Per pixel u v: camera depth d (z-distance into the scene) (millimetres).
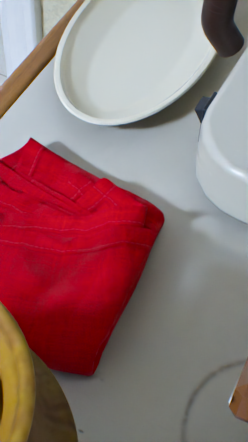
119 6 552
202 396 387
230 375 394
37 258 411
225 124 434
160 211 440
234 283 427
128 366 395
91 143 485
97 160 477
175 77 510
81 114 475
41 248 416
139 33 539
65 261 409
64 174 452
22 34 993
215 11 395
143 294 421
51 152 461
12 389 252
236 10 567
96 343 380
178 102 509
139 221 415
